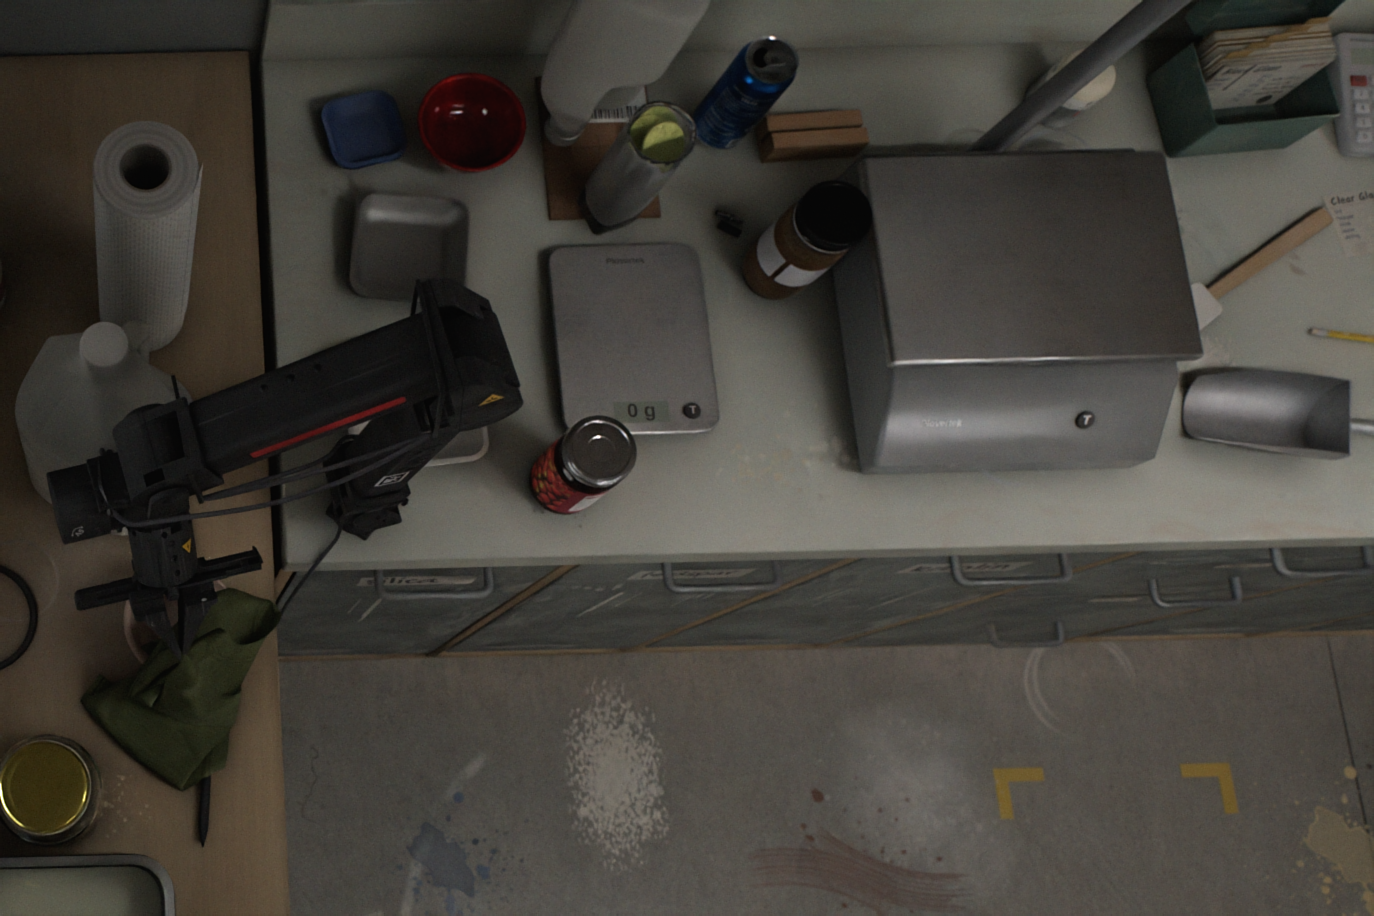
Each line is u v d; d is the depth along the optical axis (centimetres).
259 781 121.0
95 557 125.4
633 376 126.8
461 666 214.0
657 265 129.1
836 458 126.9
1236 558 144.0
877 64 135.4
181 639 108.1
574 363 127.1
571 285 128.8
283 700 213.1
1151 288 119.0
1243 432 126.8
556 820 208.9
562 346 127.5
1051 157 121.7
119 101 135.1
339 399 85.1
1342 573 137.3
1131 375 119.4
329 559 125.2
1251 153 133.1
